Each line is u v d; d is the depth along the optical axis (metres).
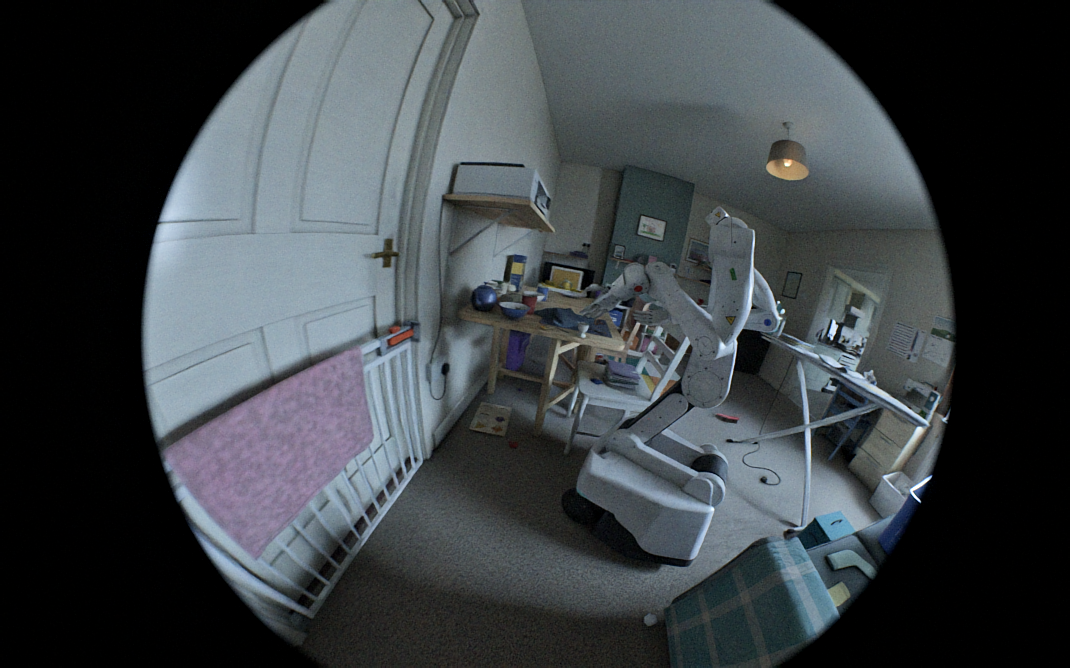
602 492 0.764
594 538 0.829
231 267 0.227
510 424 1.493
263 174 0.228
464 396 1.496
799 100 0.635
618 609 0.530
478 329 1.553
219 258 0.197
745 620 0.211
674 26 0.567
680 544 0.640
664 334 3.042
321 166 0.356
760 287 0.721
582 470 0.864
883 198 0.789
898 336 0.995
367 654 0.230
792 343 1.253
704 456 0.799
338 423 0.488
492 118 0.909
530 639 0.417
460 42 0.475
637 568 0.692
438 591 0.514
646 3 0.472
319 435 0.417
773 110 0.847
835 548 0.313
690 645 0.274
